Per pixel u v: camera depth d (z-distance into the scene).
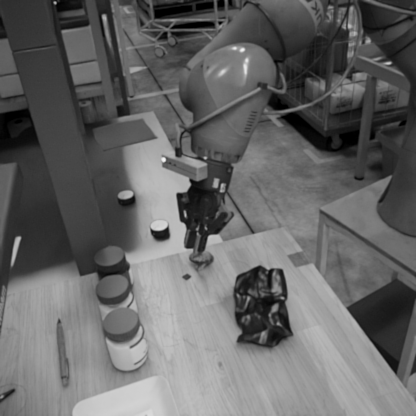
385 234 1.229
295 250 0.959
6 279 0.348
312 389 0.701
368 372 0.717
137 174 1.498
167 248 1.186
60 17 1.897
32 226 1.310
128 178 1.482
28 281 1.126
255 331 0.777
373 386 0.697
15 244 1.247
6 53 1.715
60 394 0.728
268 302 0.821
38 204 1.400
